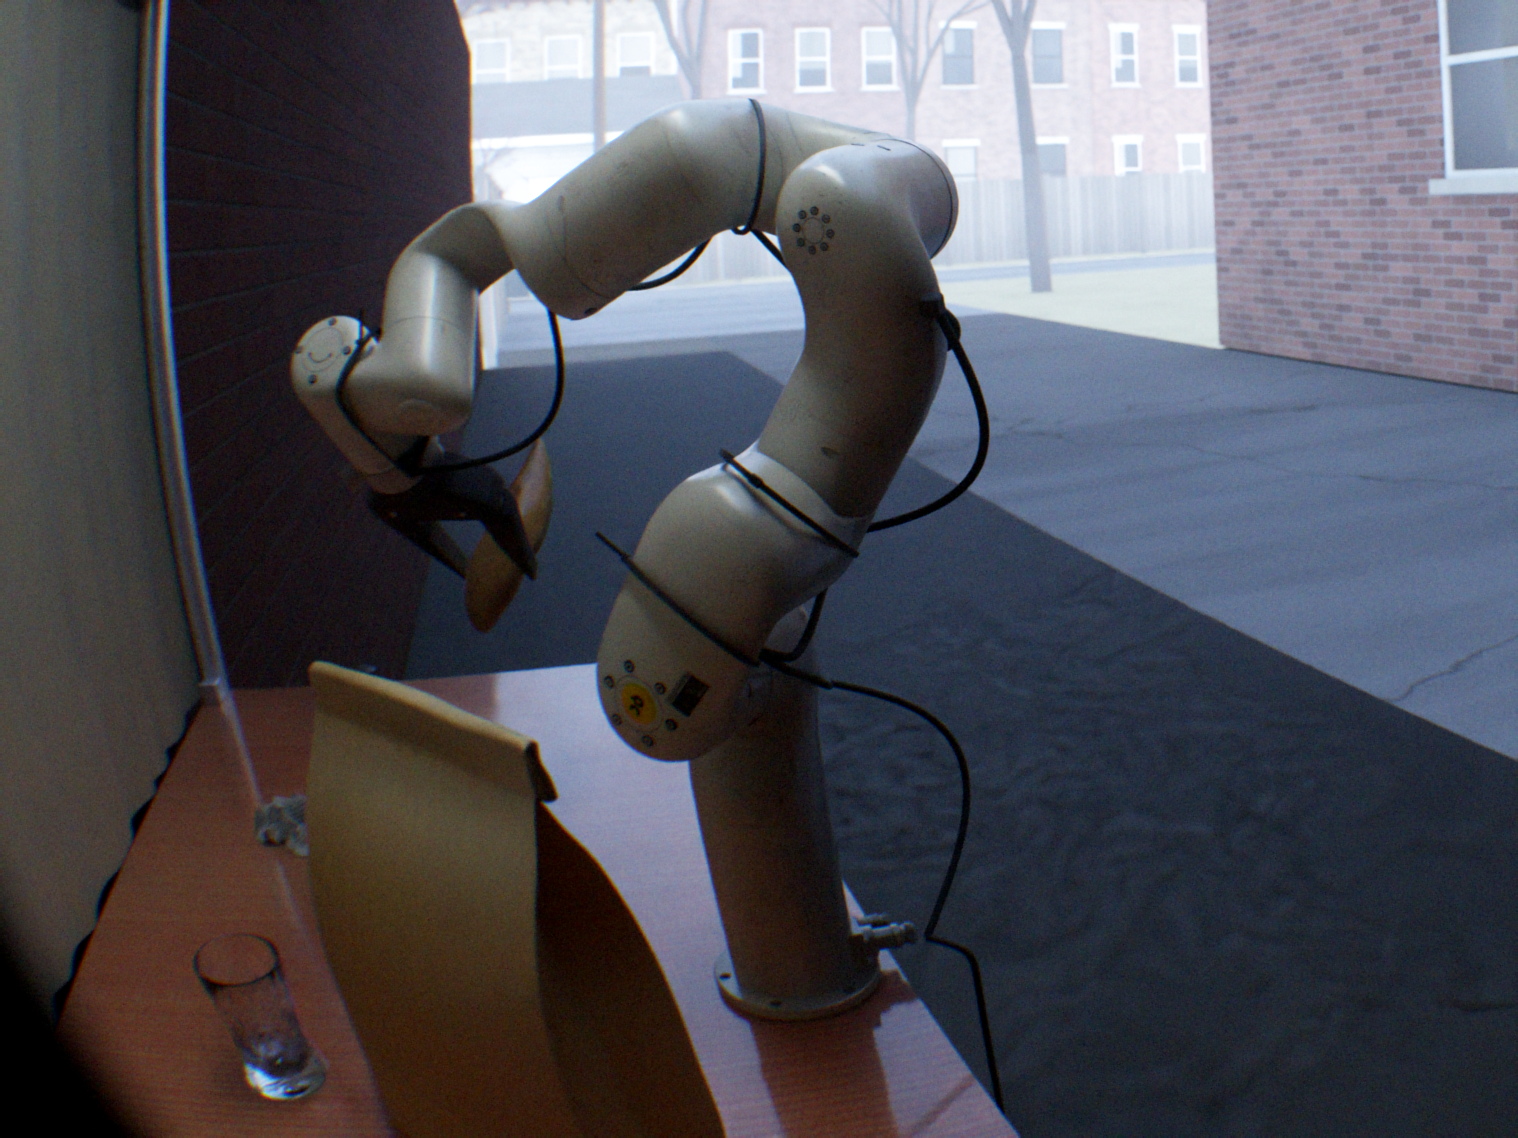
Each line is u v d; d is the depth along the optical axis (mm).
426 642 3436
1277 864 2365
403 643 3226
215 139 1593
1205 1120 1554
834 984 779
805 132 821
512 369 10687
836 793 2676
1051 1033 1784
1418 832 2466
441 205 6704
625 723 680
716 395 8984
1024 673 3493
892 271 690
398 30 4387
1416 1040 1733
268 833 837
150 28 1099
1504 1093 1567
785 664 729
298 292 2286
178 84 1366
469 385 769
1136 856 2415
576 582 4233
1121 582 4370
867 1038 735
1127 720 3146
